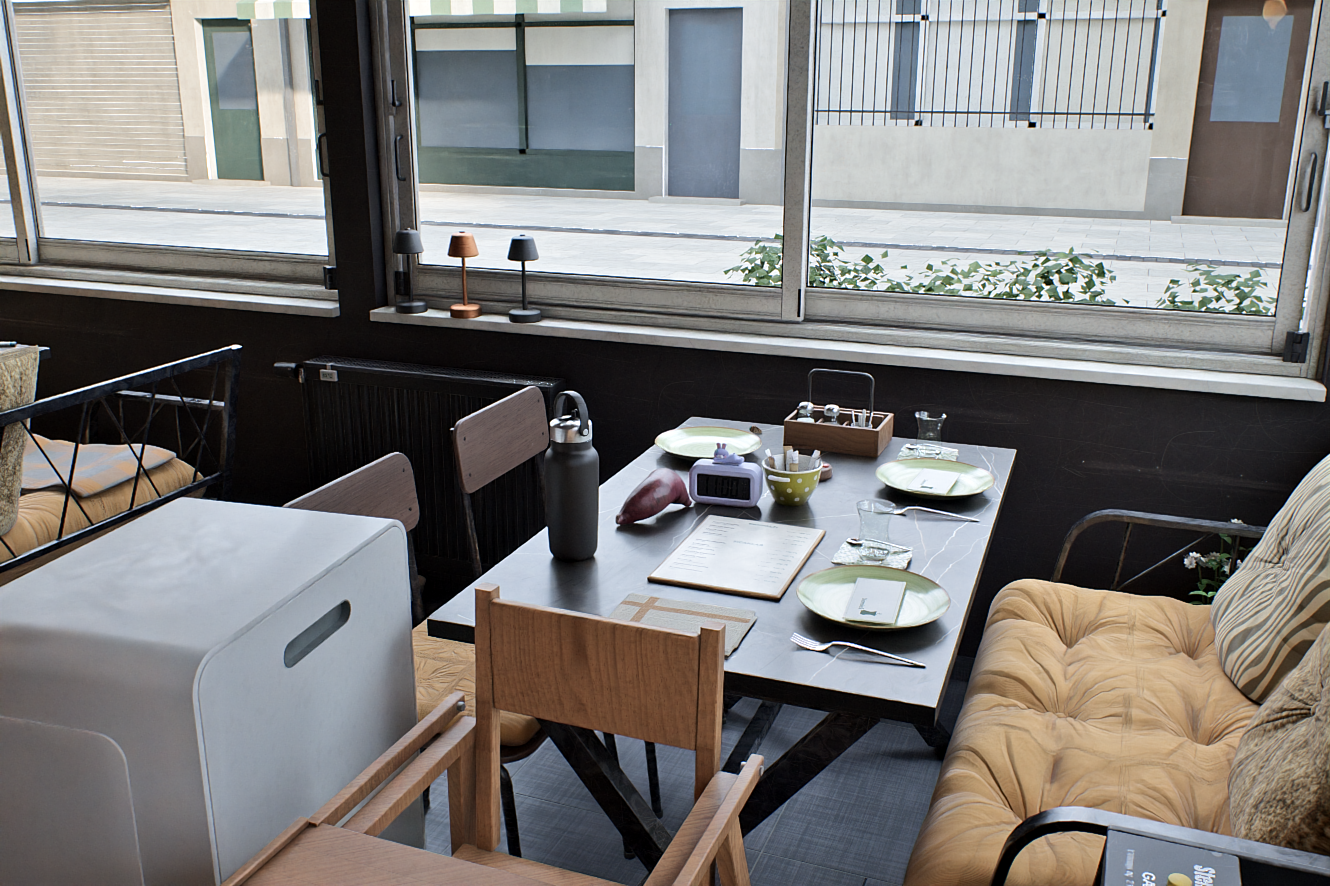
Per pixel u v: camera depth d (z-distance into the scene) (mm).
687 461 2522
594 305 3323
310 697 1603
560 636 1454
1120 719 2022
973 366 2883
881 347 3017
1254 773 1664
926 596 1831
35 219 4064
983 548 2054
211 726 1395
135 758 1407
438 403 3373
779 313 3134
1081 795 1820
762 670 1627
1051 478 2920
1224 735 1997
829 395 3073
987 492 2335
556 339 3323
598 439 3358
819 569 1965
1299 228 2676
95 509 3089
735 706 3013
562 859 2419
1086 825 1482
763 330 3156
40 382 4108
